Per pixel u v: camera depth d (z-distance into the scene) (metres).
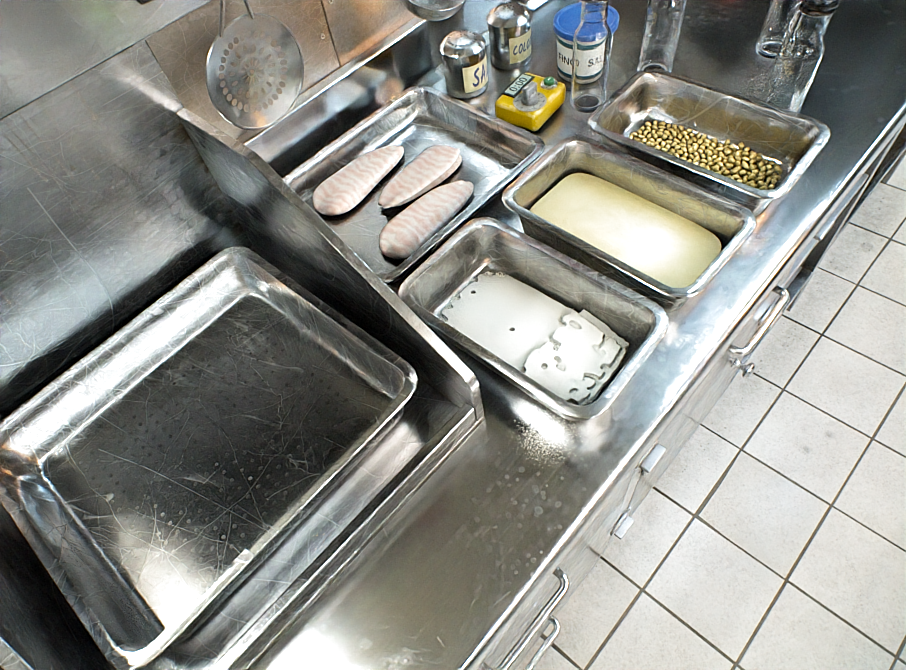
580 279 0.664
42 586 0.545
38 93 0.300
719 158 0.799
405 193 0.830
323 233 0.564
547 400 0.576
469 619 0.537
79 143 0.568
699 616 1.306
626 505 1.080
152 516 0.617
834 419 1.512
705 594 1.328
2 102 0.291
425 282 0.694
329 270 0.625
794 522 1.389
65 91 0.537
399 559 0.574
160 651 0.483
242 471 0.633
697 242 0.712
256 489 0.619
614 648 1.292
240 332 0.738
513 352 0.675
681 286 0.680
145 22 0.318
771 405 1.554
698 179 0.746
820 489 1.422
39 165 0.553
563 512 0.579
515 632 0.844
